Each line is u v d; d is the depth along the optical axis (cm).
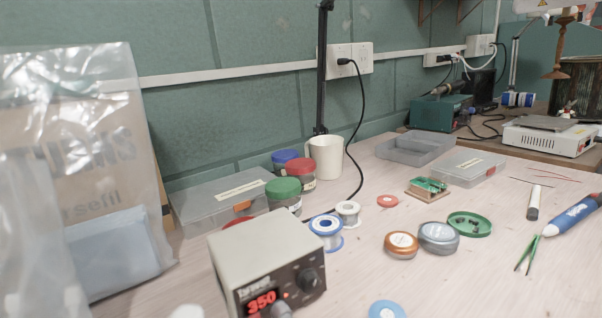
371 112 90.8
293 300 30.1
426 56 99.9
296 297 30.2
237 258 29.3
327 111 79.4
